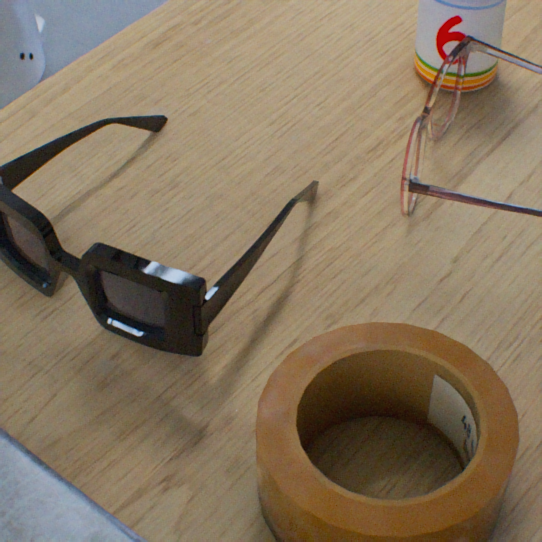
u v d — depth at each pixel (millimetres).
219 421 512
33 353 541
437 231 596
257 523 474
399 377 490
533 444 499
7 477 439
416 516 420
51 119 668
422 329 486
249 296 565
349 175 628
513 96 678
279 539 462
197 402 520
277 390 463
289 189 620
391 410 508
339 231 597
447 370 470
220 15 742
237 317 556
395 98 676
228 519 476
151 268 504
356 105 672
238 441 504
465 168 631
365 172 629
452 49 654
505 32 726
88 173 633
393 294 565
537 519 472
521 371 529
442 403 485
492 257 582
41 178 631
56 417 514
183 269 579
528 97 677
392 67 699
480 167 631
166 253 587
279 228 561
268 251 587
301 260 582
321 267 579
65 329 552
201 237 595
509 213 605
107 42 723
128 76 696
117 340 546
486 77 674
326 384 481
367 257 583
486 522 439
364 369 486
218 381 528
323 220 603
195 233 597
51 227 533
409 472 491
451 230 596
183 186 623
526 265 577
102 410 517
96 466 495
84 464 496
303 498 427
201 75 695
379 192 618
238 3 753
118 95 683
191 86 687
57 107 676
